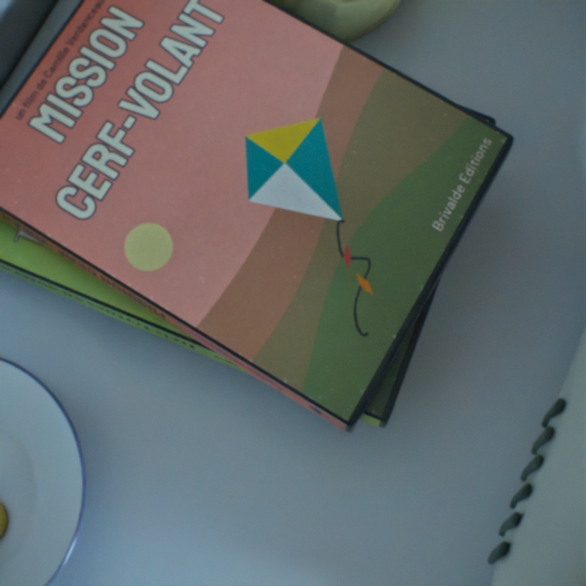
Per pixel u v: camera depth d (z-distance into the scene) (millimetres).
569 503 424
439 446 517
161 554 504
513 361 528
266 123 508
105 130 507
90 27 521
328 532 507
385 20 577
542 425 477
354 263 490
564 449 439
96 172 501
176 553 504
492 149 504
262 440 518
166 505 510
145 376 526
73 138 506
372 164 502
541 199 550
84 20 522
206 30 521
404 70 569
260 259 490
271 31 520
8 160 503
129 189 499
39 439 504
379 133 506
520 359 528
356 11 545
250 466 515
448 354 529
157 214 496
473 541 505
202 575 502
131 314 499
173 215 496
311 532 507
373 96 511
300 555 504
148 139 506
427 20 577
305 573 502
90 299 502
